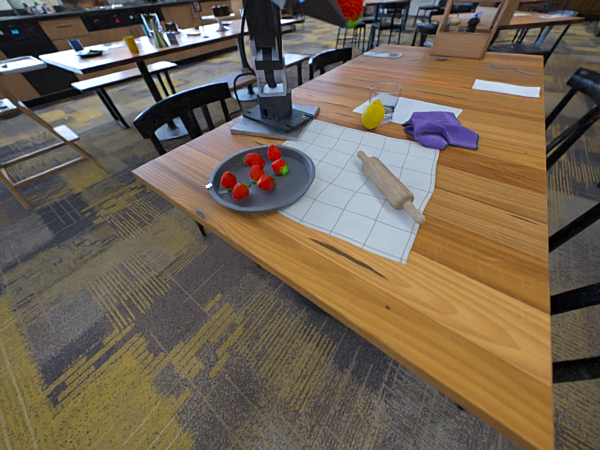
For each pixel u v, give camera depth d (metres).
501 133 0.601
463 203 0.428
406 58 1.180
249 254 0.384
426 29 1.962
